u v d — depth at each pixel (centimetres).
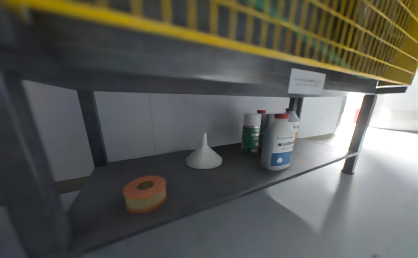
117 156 53.8
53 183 17.4
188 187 32.3
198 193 30.1
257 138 52.4
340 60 29.2
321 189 48.7
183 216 24.8
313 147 62.0
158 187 26.9
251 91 38.3
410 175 58.4
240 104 73.9
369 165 67.7
